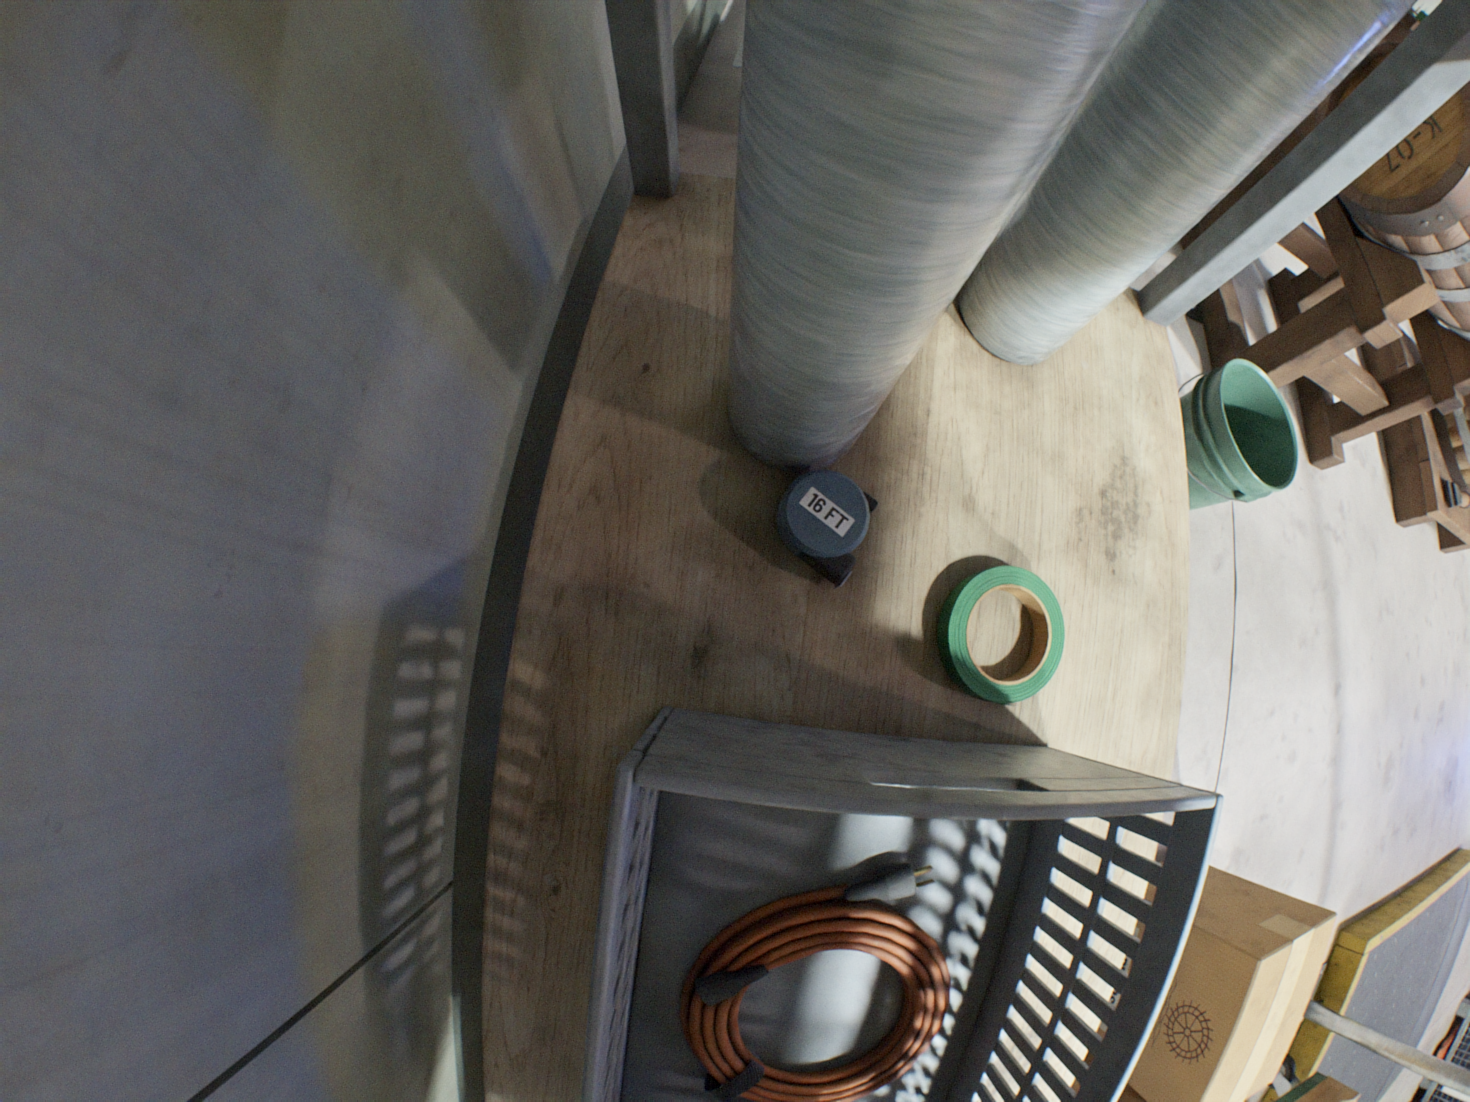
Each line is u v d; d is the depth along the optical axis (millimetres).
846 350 239
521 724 394
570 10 312
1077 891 387
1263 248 318
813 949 343
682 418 440
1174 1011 367
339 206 187
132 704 117
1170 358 483
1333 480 732
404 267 256
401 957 312
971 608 401
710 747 274
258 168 130
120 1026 62
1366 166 172
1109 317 485
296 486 211
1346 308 419
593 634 409
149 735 124
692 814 382
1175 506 452
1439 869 561
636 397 441
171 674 139
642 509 426
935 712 411
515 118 312
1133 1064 181
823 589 423
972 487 442
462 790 445
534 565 415
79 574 93
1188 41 136
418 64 191
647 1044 343
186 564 146
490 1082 329
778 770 243
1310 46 85
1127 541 443
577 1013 353
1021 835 388
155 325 110
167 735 134
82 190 58
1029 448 452
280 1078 142
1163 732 415
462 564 414
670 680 406
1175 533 448
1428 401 427
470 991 442
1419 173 206
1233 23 107
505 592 515
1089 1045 223
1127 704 418
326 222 182
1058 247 316
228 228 128
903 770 274
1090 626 428
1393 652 679
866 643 417
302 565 224
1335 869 593
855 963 365
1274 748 633
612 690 403
